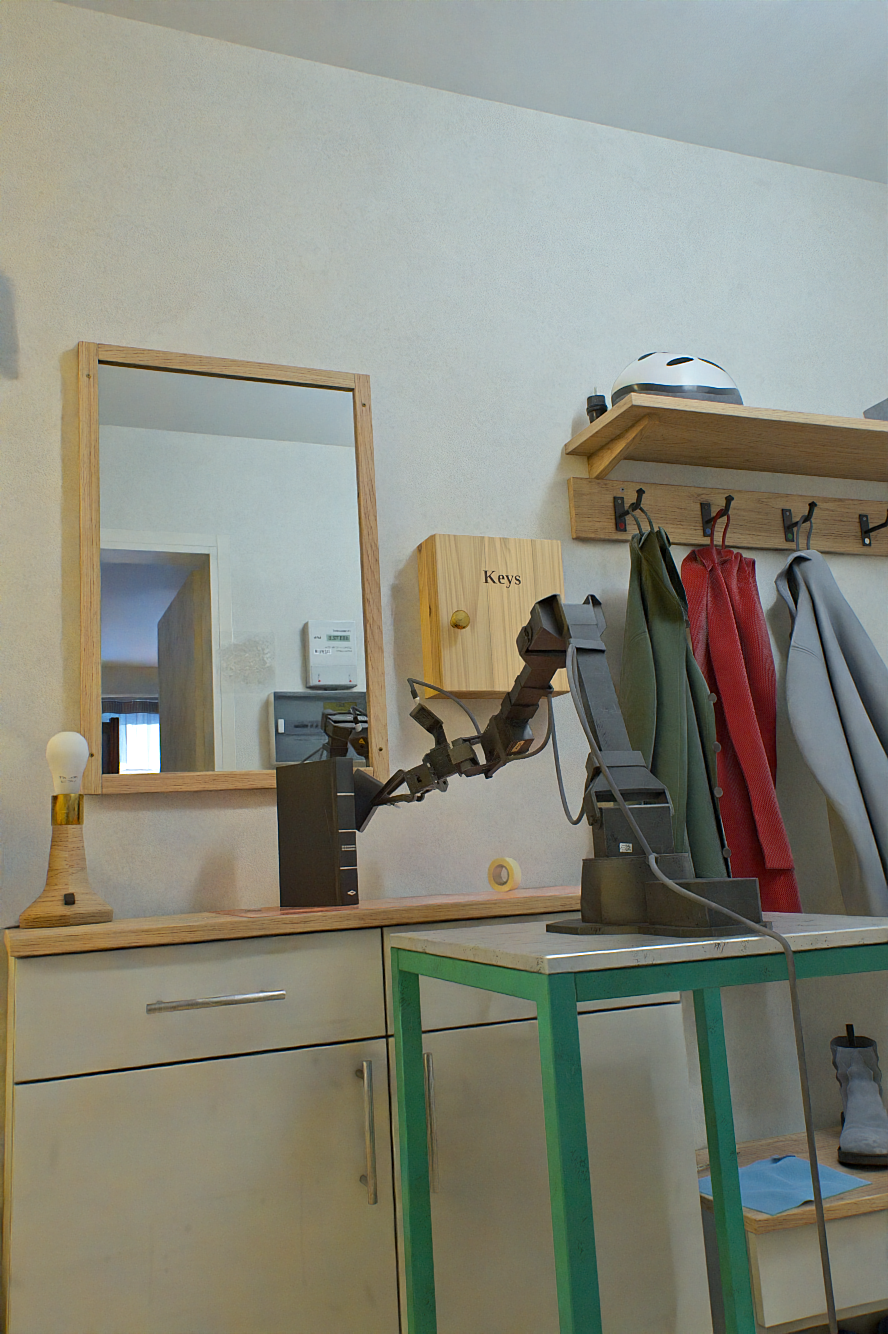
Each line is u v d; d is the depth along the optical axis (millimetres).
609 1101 1590
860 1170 1837
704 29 2109
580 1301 971
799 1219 1655
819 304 2500
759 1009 2125
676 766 1940
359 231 2101
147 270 1934
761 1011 2126
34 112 1909
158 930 1394
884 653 2393
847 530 2389
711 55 2178
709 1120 1542
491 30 2077
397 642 1983
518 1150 1528
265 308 2003
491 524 2096
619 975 1038
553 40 2111
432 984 1524
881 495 2469
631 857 1267
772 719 2170
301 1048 1452
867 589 2407
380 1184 1452
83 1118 1338
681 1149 1618
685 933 1131
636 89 2259
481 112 2251
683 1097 1634
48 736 1740
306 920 1464
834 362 2486
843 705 2093
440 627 1923
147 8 1982
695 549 2213
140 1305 1327
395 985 1422
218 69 2051
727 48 2163
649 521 2106
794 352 2448
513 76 2200
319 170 2092
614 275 2304
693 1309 1582
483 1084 1526
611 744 1371
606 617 2153
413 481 2051
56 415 1832
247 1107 1408
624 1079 1604
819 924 1213
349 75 2152
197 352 1941
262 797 1846
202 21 2017
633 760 1359
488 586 1971
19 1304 1282
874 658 2150
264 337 1992
